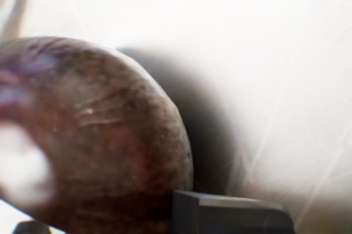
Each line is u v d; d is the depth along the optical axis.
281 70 0.344
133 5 0.366
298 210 0.349
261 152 0.352
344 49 0.334
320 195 0.344
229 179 0.358
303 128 0.344
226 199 0.214
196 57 0.358
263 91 0.348
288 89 0.344
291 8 0.340
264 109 0.349
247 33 0.348
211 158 0.360
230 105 0.354
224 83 0.354
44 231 0.194
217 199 0.214
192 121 0.362
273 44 0.344
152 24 0.363
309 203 0.347
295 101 0.344
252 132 0.352
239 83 0.352
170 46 0.361
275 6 0.342
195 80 0.359
